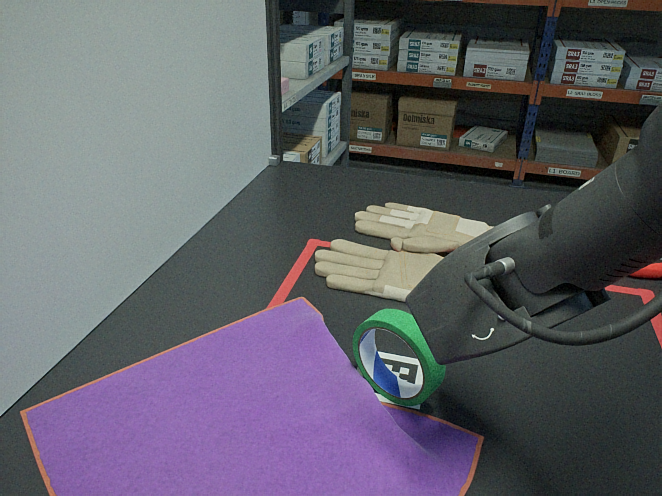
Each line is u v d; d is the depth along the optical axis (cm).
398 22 305.8
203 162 83.0
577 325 65.4
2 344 50.1
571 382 56.8
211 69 81.1
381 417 48.9
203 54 78.1
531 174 320.7
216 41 81.3
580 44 276.4
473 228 82.9
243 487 44.9
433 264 72.8
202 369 57.2
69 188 55.5
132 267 68.7
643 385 56.6
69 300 58.1
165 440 49.0
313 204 94.3
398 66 293.9
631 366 59.2
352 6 199.9
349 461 47.4
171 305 67.4
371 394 51.1
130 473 45.9
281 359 58.8
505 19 320.9
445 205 95.1
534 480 46.2
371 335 55.1
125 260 67.0
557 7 255.6
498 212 93.0
